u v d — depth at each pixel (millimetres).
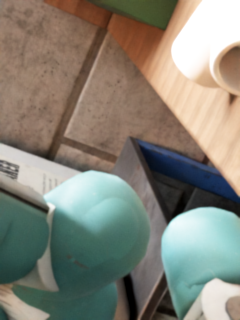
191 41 233
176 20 389
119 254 90
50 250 92
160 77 376
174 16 399
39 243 87
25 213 85
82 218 89
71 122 778
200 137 266
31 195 88
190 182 772
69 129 781
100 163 806
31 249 86
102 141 794
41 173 686
